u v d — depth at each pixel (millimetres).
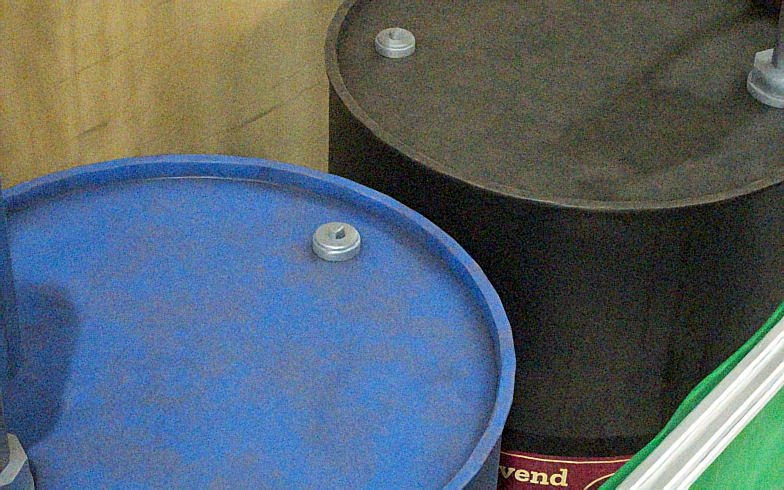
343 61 1841
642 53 1880
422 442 1370
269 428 1376
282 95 2095
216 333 1469
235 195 1634
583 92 1808
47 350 1442
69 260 1543
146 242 1569
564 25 1923
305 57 2102
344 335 1473
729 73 1853
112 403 1392
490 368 1445
